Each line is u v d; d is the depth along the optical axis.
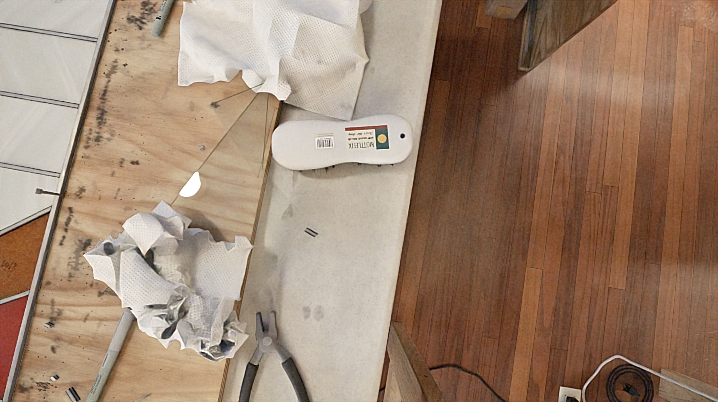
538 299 1.194
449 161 1.244
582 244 1.215
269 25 0.456
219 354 0.387
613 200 1.232
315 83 0.486
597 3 0.943
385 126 0.445
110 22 0.488
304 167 0.444
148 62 0.482
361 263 0.473
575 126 1.260
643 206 1.230
